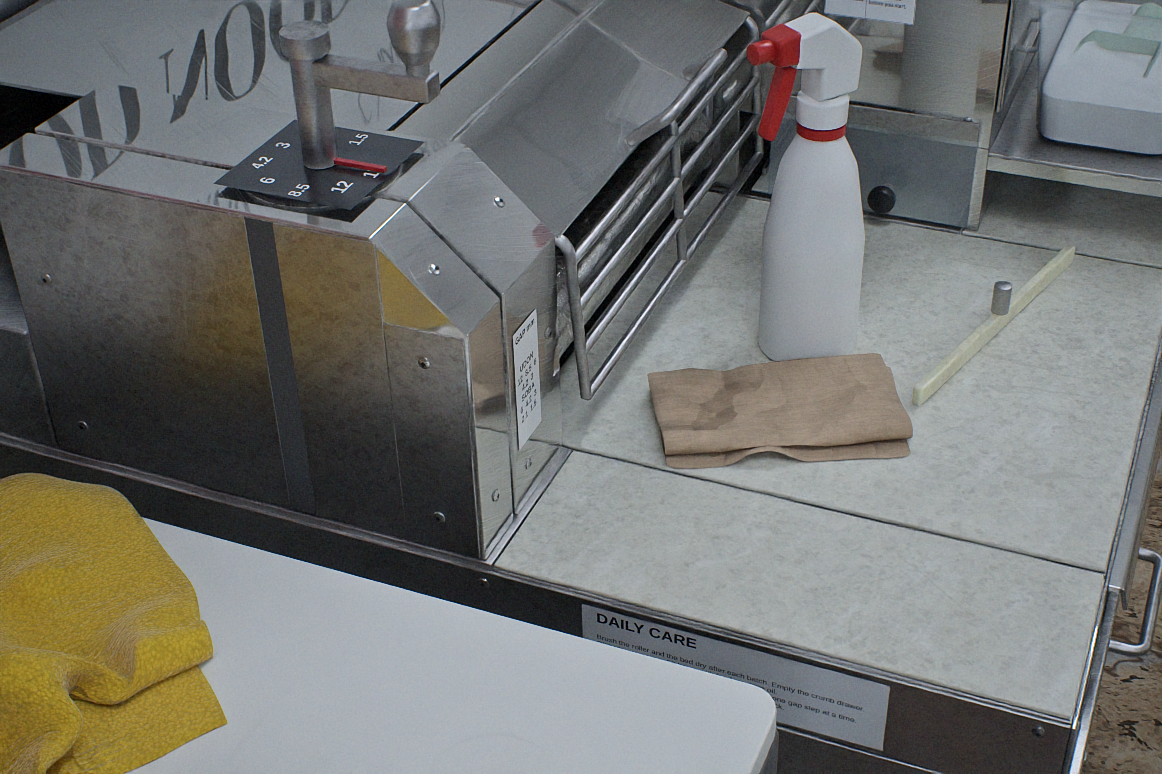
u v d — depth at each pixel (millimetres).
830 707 998
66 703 833
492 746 844
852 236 1172
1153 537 2591
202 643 888
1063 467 1123
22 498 1016
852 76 1125
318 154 998
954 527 1073
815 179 1145
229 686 884
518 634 912
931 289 1319
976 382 1210
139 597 941
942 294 1313
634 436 1164
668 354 1250
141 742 848
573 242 1214
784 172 1159
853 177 1155
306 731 856
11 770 828
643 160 1323
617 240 1249
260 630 920
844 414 1149
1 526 998
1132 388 1199
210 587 951
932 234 1393
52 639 915
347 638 913
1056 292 1311
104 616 929
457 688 879
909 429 1141
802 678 994
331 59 965
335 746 846
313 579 954
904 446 1145
